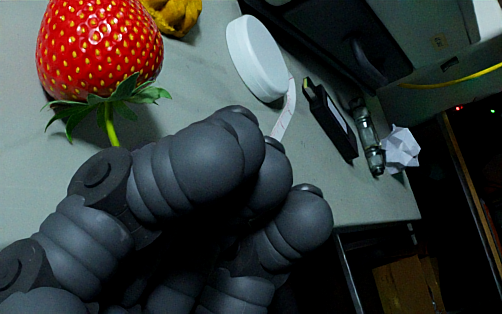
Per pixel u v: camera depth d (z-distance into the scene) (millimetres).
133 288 97
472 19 451
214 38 280
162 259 112
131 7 141
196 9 240
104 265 79
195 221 113
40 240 77
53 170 144
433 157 4597
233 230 120
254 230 123
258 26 310
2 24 146
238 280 122
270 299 126
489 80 1079
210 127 81
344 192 384
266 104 311
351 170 424
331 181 366
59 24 135
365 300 2746
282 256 121
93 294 80
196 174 78
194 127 82
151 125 196
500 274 1827
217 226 115
